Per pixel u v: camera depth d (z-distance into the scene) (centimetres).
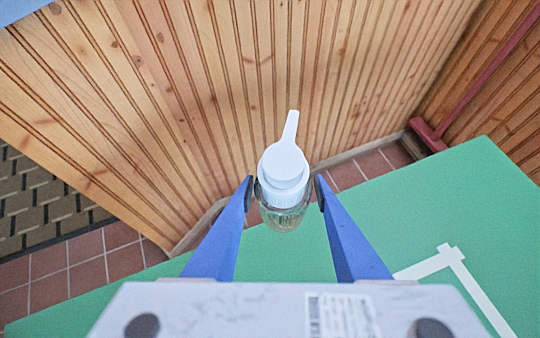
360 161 146.1
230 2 59.0
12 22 38.9
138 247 127.4
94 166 65.4
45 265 124.8
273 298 5.6
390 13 78.7
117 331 5.0
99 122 60.7
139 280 47.7
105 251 127.1
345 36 79.2
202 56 66.6
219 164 106.3
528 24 77.0
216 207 130.3
